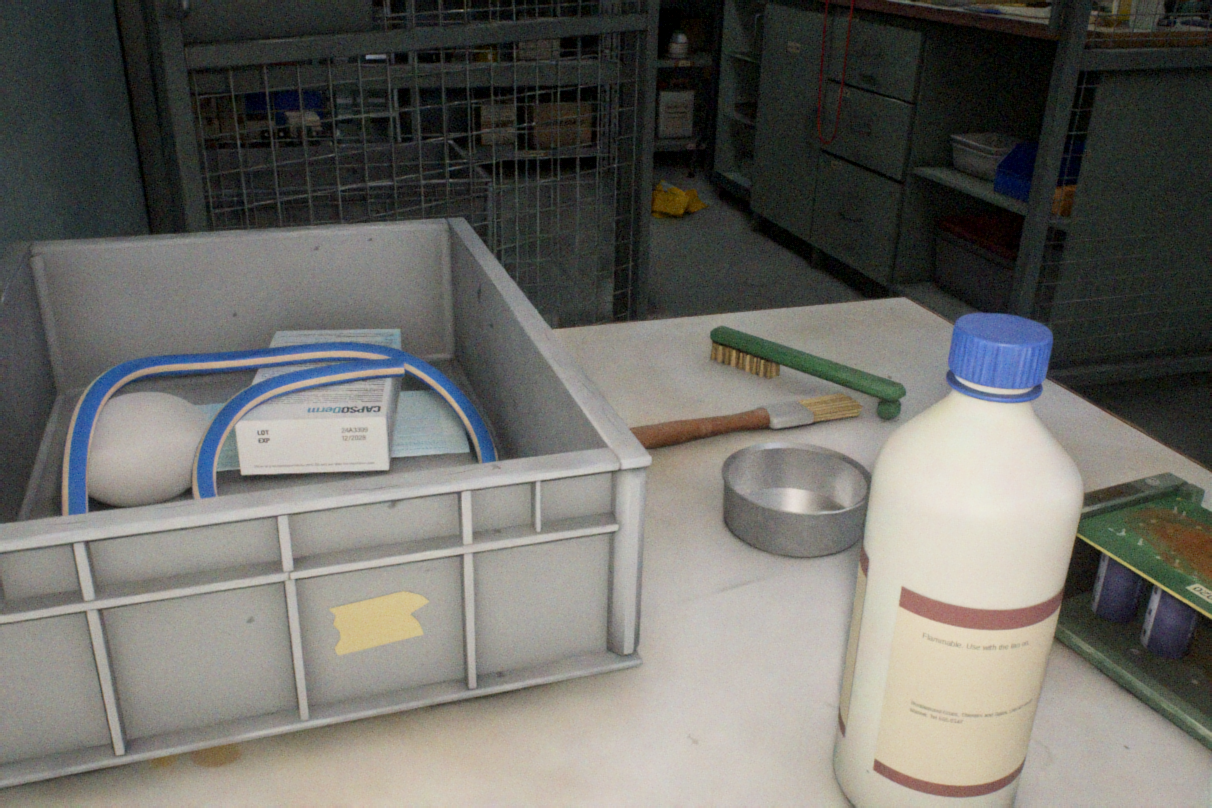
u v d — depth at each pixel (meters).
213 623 0.438
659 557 0.609
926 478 0.374
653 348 0.899
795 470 0.674
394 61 4.833
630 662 0.499
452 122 5.256
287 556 0.425
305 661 0.458
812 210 3.741
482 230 2.214
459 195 2.160
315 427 0.634
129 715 0.443
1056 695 0.509
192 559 0.424
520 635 0.487
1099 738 0.483
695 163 5.040
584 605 0.491
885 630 0.400
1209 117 2.585
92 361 0.750
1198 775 0.464
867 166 3.381
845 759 0.439
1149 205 2.636
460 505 0.444
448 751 0.466
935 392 0.828
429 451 0.682
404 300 0.800
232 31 1.423
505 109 5.018
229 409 0.616
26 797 0.438
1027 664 0.391
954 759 0.403
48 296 0.724
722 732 0.481
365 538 0.444
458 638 0.477
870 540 0.403
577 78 2.024
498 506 0.457
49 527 0.396
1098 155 2.531
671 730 0.481
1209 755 0.475
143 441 0.582
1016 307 2.565
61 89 1.113
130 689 0.438
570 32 1.824
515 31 1.737
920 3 3.080
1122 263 2.682
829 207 3.629
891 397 0.769
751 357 0.857
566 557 0.478
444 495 0.447
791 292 3.570
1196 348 2.873
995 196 2.874
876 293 3.506
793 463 0.672
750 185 4.173
